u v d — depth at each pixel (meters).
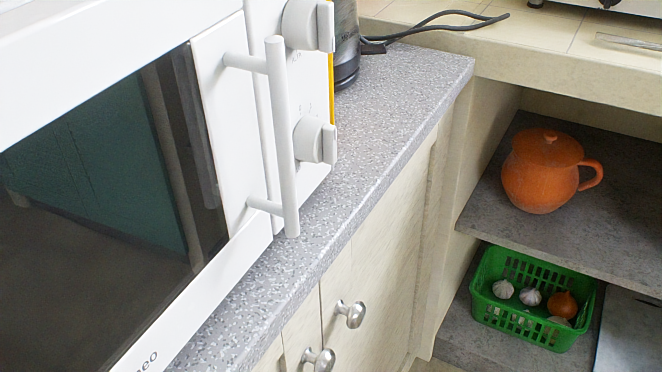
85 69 0.250
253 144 0.404
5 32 0.216
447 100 0.713
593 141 1.328
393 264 0.830
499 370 1.297
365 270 0.710
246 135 0.391
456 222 1.112
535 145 1.063
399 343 1.056
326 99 0.497
